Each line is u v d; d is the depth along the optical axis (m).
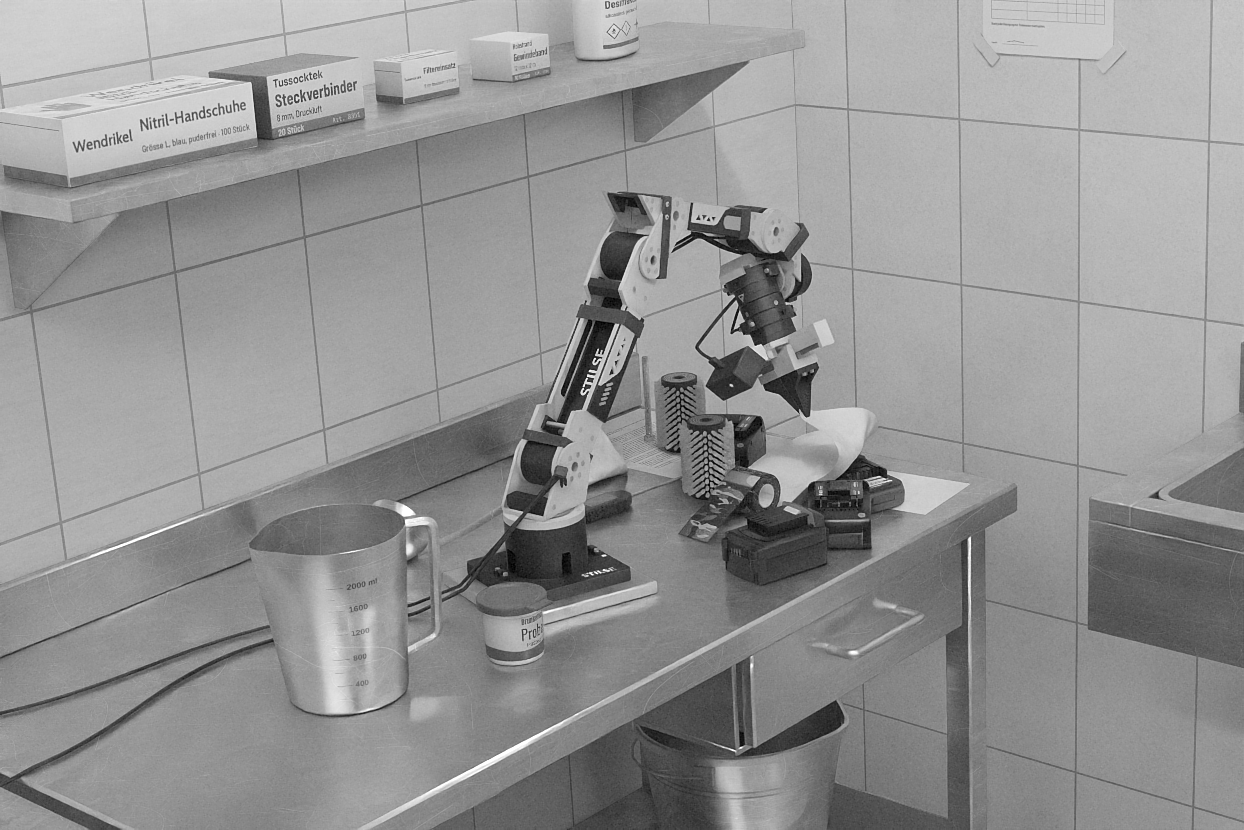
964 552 2.847
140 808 2.116
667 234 2.611
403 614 2.303
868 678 2.693
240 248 2.680
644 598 2.548
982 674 2.916
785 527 2.585
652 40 3.014
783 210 3.477
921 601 2.755
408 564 2.694
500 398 3.063
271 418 2.760
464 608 2.550
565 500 2.538
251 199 2.681
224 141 2.379
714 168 3.333
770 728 2.555
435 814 2.124
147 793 2.146
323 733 2.253
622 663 2.378
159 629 2.541
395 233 2.867
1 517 2.485
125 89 2.396
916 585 2.741
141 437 2.614
